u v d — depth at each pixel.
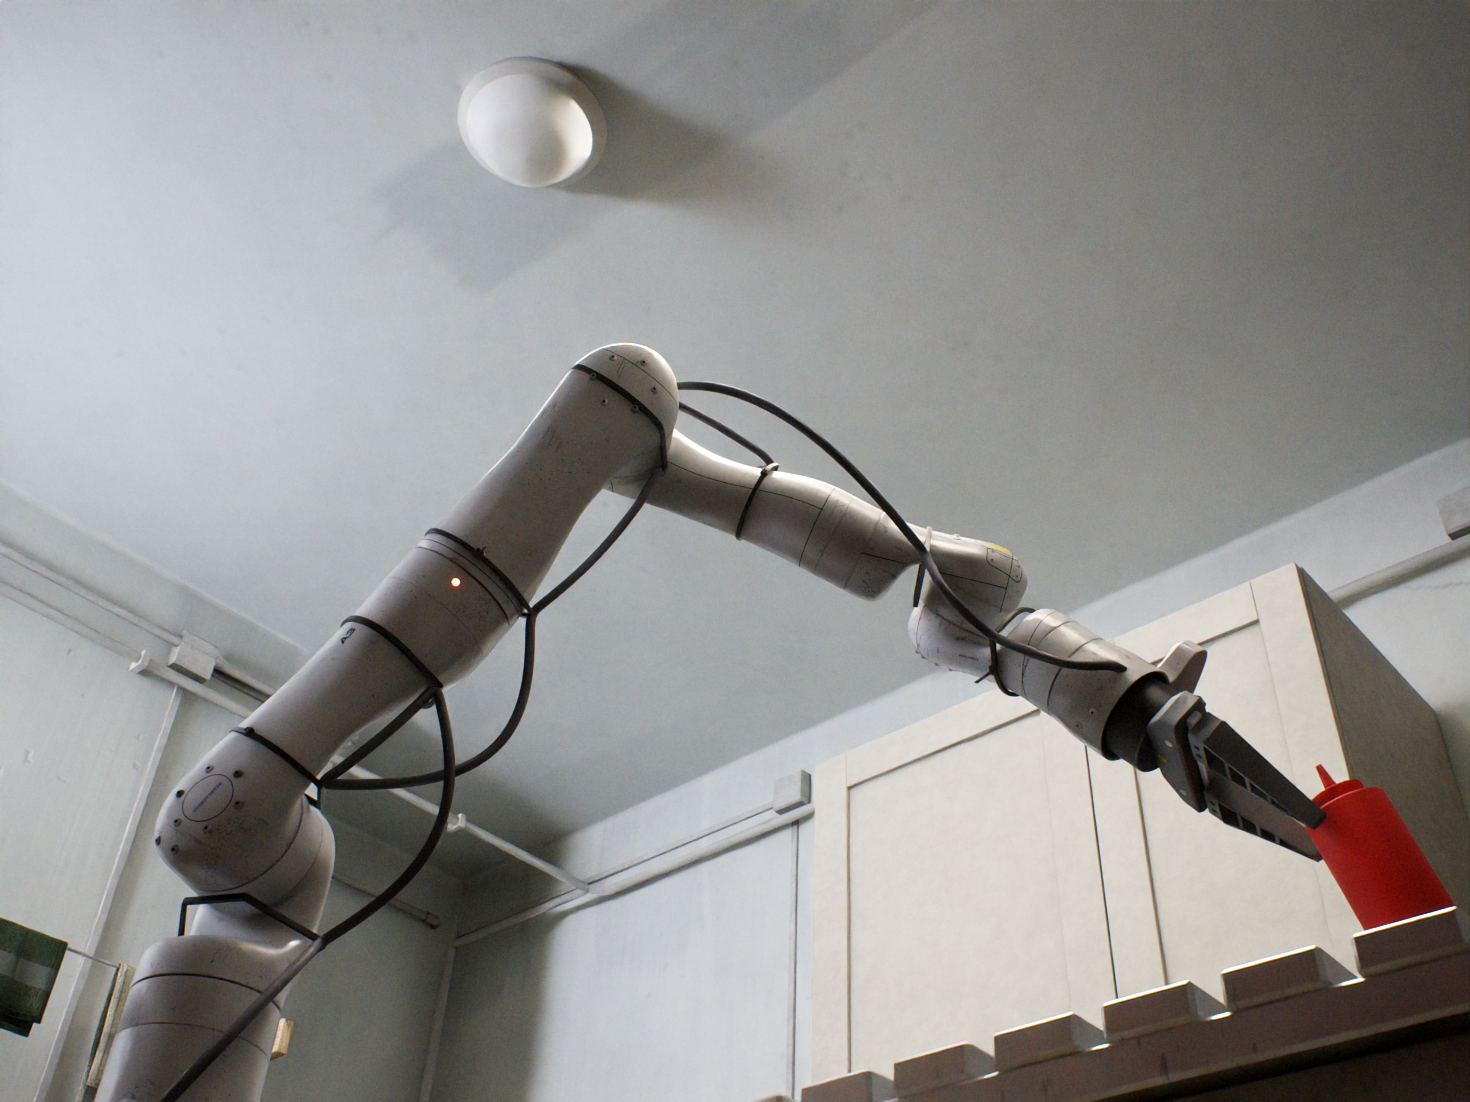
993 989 2.130
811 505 1.154
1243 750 0.971
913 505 2.840
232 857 0.943
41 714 2.743
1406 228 2.309
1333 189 2.258
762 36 2.092
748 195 2.302
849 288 2.437
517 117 2.111
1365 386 2.566
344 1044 3.604
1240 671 2.123
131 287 2.487
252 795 0.957
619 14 2.073
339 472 2.821
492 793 3.718
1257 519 2.838
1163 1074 0.409
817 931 2.407
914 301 2.454
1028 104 2.163
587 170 2.245
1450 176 2.233
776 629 3.157
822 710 3.384
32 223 2.390
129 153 2.279
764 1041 3.053
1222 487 2.773
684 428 2.700
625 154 2.250
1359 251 2.346
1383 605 2.599
